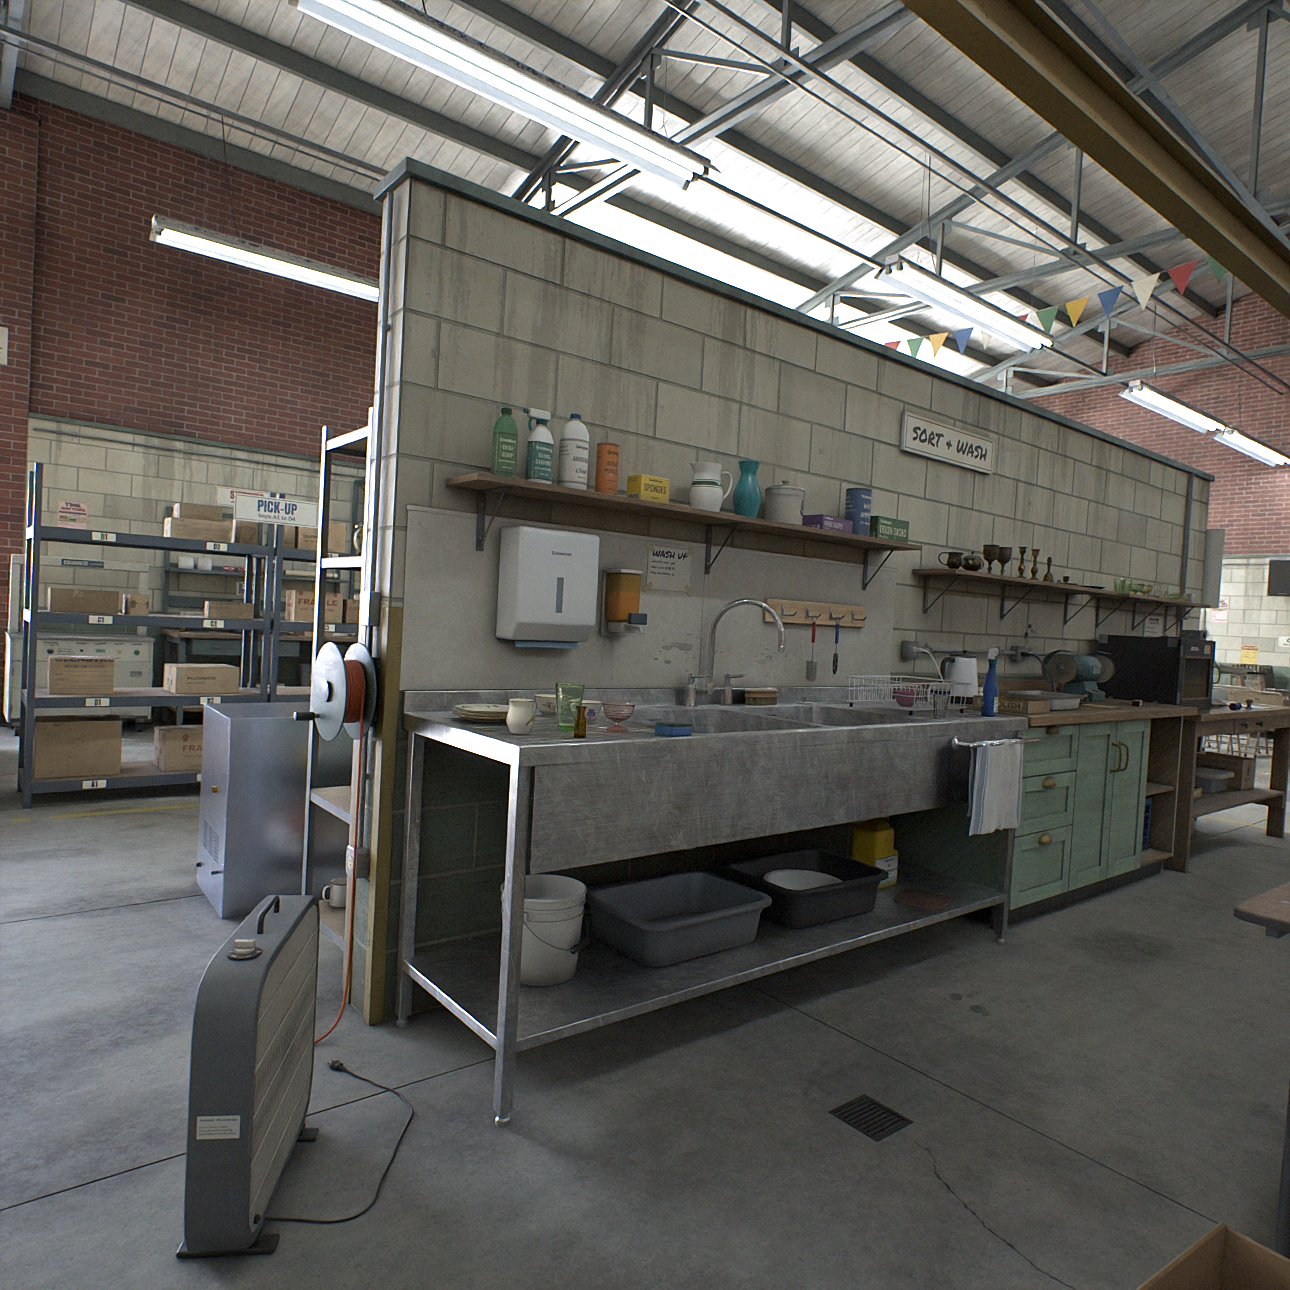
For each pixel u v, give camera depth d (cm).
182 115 771.8
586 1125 205.7
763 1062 239.9
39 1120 195.9
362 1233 166.4
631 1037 250.0
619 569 283.6
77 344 755.5
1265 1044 268.1
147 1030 238.6
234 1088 150.9
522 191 890.9
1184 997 300.6
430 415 249.7
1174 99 893.2
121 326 775.5
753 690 327.3
